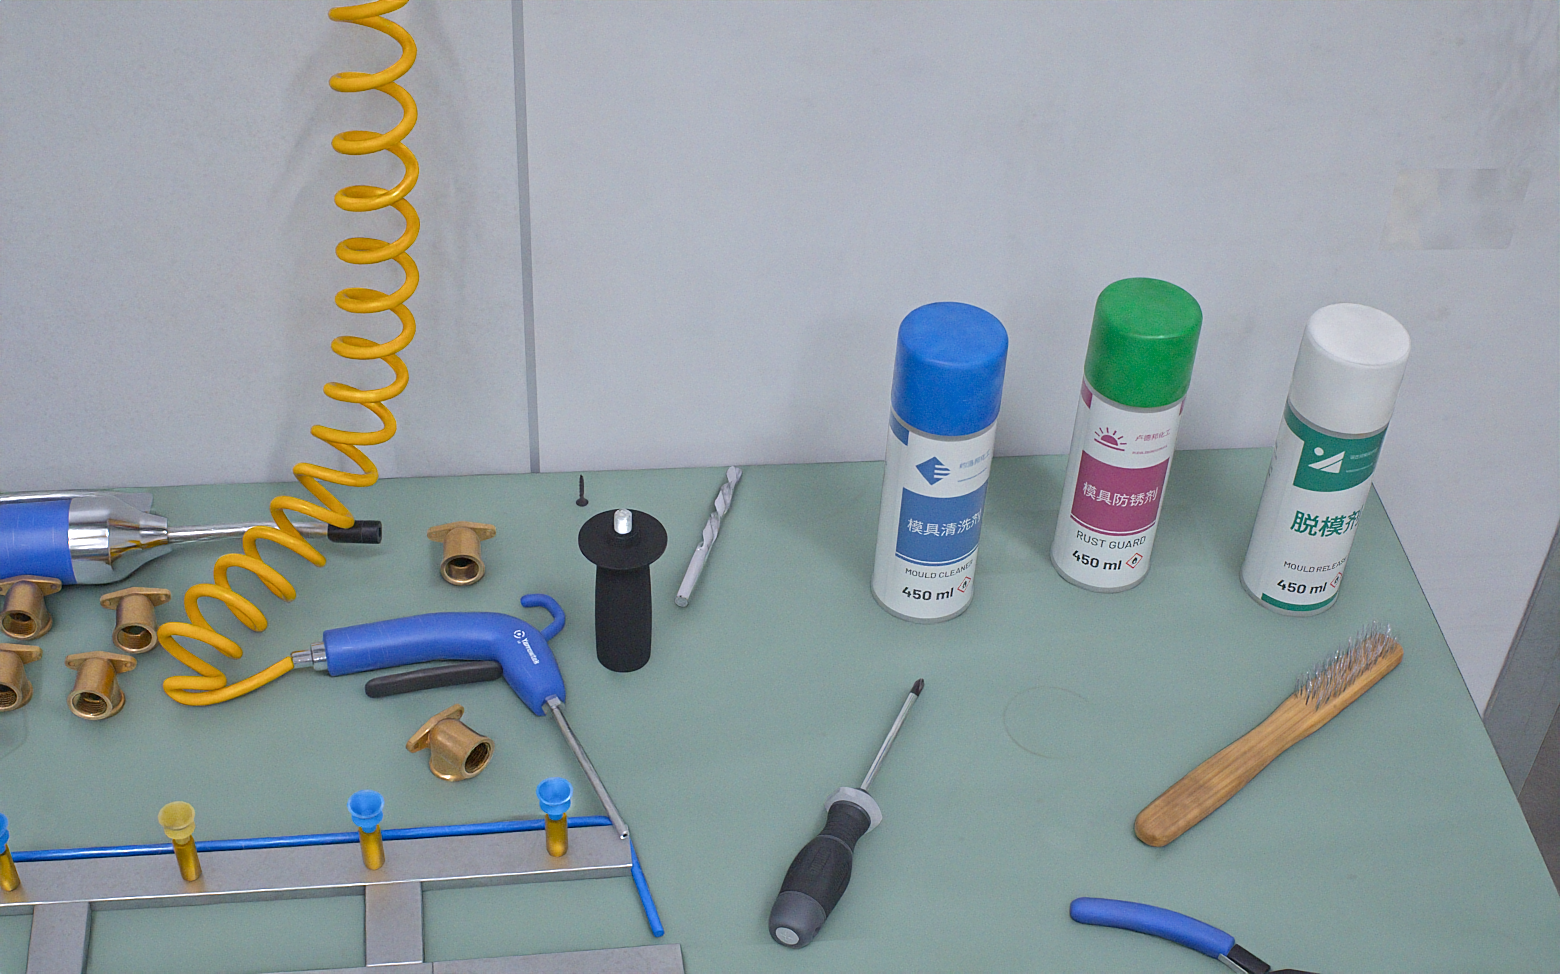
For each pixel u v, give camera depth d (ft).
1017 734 4.039
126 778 3.868
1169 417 4.053
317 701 4.038
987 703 4.099
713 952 3.626
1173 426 4.085
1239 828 3.874
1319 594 4.277
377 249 3.923
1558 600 5.218
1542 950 3.667
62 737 3.938
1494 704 5.471
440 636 4.081
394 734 3.982
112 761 3.898
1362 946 3.670
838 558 4.399
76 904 3.601
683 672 4.135
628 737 4.000
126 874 3.657
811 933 3.589
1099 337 3.983
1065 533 4.317
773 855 3.795
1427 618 4.318
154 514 4.346
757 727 4.031
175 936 3.600
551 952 3.613
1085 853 3.820
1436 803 3.931
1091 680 4.155
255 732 3.971
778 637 4.217
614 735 4.002
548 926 3.655
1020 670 4.170
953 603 4.246
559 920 3.666
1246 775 3.921
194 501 4.461
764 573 4.357
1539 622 5.267
